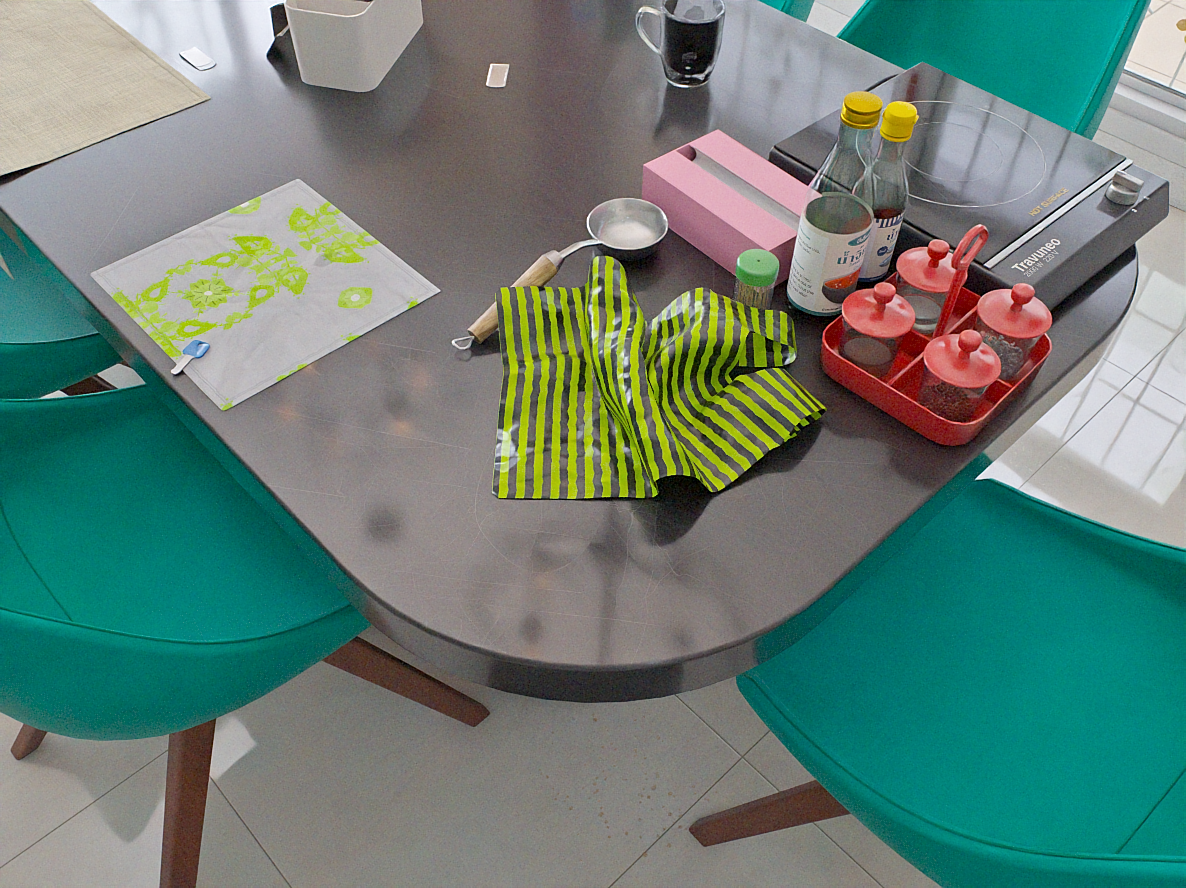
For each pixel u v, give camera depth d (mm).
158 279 1160
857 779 1049
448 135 1356
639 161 1324
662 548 933
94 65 1449
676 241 1220
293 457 996
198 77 1437
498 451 998
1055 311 1149
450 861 1491
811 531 948
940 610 1248
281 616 1222
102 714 1010
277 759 1587
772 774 1583
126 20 1535
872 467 999
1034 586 1270
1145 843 1050
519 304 1092
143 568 1267
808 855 1505
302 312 1129
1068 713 1161
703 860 1498
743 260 1083
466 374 1072
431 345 1099
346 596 955
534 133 1362
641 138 1358
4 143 1319
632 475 982
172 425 1412
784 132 1372
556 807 1544
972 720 1154
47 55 1463
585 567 919
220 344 1094
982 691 1178
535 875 1480
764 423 997
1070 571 1278
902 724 1149
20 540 1274
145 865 1483
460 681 1676
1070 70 1773
